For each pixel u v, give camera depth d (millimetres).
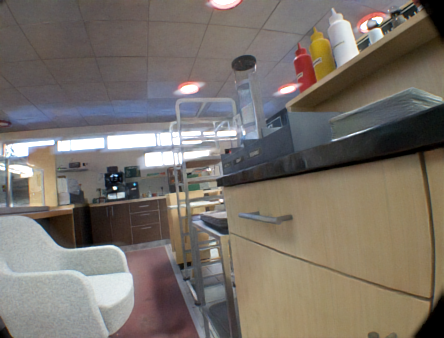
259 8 2102
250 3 2027
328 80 659
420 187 196
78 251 1208
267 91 4141
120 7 1872
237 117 1351
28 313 726
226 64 3075
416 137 181
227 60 2979
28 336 726
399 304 216
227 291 789
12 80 2592
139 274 2660
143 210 4201
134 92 3531
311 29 2480
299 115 397
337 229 307
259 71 3371
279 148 425
